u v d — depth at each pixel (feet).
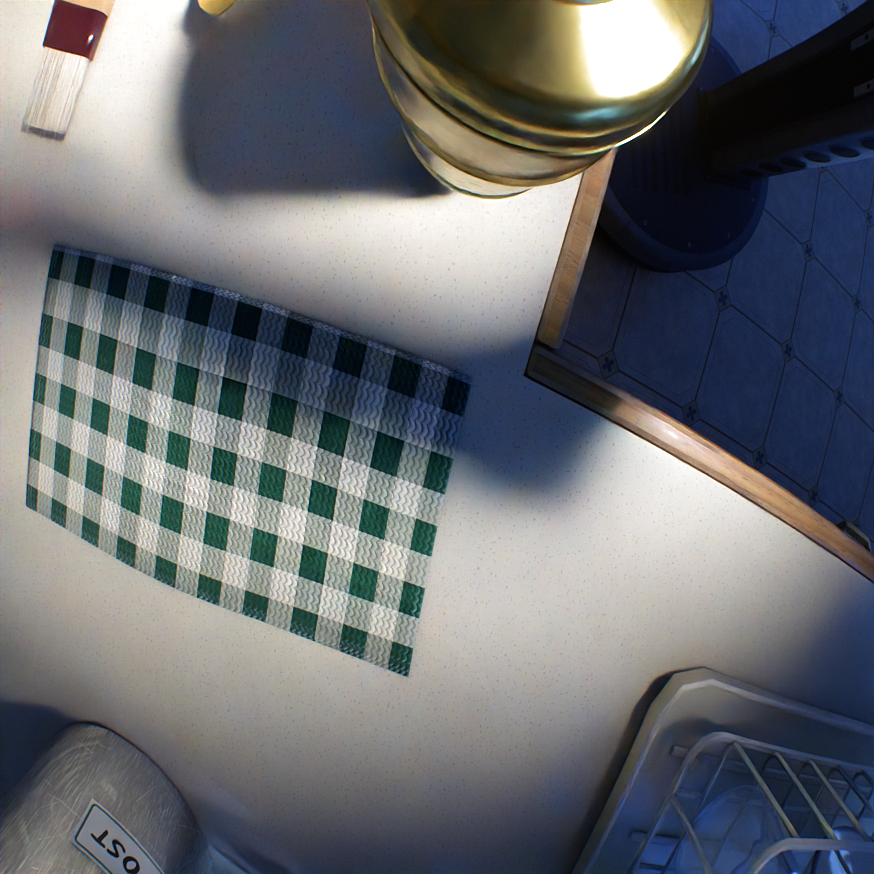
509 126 0.408
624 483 1.082
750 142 2.598
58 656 1.074
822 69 1.796
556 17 0.352
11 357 0.941
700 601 1.140
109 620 1.065
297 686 1.115
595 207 0.984
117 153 0.893
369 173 0.951
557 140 0.417
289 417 1.010
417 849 1.208
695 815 1.147
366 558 1.063
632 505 1.091
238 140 0.919
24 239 0.896
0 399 0.955
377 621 1.087
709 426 4.201
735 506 1.108
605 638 1.138
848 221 3.944
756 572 1.140
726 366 4.124
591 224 0.990
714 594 1.140
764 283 4.019
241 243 0.956
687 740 1.186
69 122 0.852
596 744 1.185
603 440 1.064
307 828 1.182
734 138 2.765
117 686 1.094
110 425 0.985
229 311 0.971
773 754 1.126
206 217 0.940
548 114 0.387
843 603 1.182
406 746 1.154
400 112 0.567
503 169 0.541
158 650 1.084
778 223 3.932
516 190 0.703
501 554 1.091
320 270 0.976
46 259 0.914
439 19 0.360
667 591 1.130
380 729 1.143
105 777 0.968
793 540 1.135
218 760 1.138
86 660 1.079
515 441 1.054
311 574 1.061
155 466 1.006
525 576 1.102
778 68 2.143
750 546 1.127
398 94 0.525
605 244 3.658
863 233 3.969
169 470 1.009
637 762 1.137
